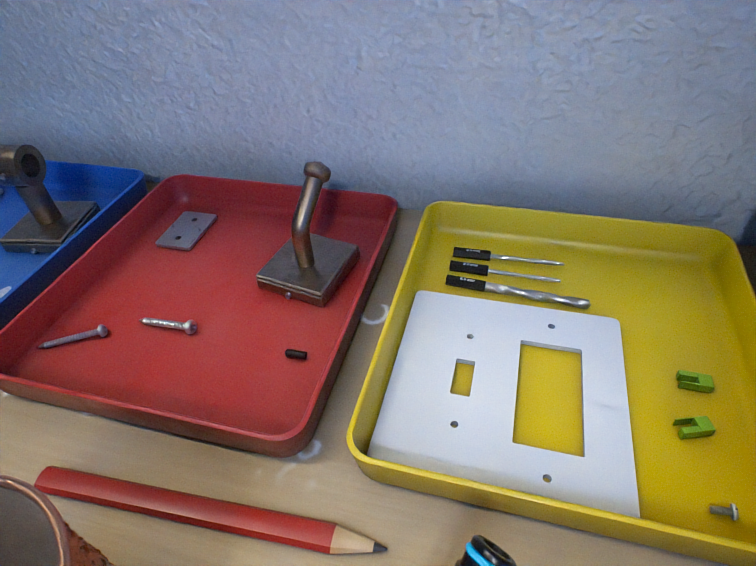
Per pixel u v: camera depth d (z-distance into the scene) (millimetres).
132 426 273
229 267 364
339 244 356
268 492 242
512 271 344
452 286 336
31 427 276
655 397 265
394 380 277
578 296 323
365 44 332
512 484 231
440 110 349
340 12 323
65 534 128
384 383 276
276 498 240
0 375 269
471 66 324
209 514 229
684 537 194
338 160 399
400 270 355
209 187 416
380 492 239
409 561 216
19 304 327
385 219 387
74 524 236
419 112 354
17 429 276
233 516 228
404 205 412
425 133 364
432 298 322
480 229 371
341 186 416
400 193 405
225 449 260
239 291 344
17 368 301
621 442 243
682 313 307
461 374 283
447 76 332
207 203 424
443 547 219
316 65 351
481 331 300
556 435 252
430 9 308
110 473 254
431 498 236
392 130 369
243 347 307
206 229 396
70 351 312
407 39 323
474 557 156
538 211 352
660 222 334
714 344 289
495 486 210
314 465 251
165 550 225
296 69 357
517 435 254
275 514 228
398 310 298
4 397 292
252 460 255
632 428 253
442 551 218
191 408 276
